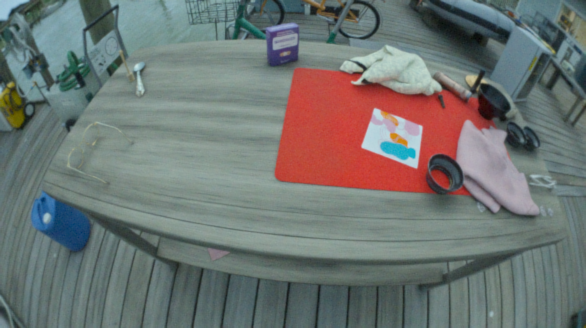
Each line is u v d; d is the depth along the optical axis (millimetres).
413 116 514
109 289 939
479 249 334
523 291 925
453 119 520
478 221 367
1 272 664
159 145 449
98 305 864
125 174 405
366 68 586
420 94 566
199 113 502
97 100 546
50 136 1590
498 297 943
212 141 457
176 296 990
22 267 805
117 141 454
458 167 400
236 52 654
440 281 848
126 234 693
